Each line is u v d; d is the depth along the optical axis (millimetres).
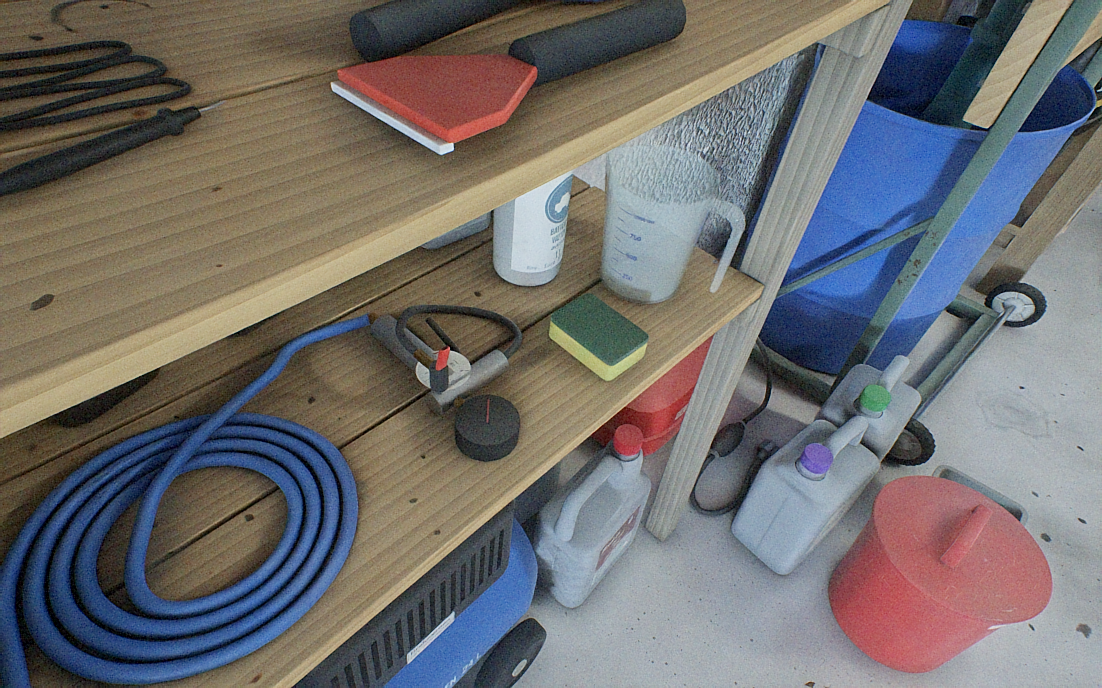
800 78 1746
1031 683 1246
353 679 753
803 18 566
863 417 1277
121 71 405
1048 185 1990
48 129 360
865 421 1224
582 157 426
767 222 842
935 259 1447
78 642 527
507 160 390
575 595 1198
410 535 600
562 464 1444
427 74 415
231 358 718
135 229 317
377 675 797
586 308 775
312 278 320
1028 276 2046
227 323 301
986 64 1352
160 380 691
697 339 806
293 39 458
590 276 865
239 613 537
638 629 1226
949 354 1729
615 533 1164
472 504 626
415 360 707
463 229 876
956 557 1065
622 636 1215
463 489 636
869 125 1324
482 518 625
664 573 1301
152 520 576
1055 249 2146
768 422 1580
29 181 321
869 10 631
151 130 355
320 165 367
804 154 772
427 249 870
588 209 965
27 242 304
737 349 971
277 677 518
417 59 432
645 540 1343
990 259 2090
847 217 1425
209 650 523
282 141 378
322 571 562
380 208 347
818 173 774
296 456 645
